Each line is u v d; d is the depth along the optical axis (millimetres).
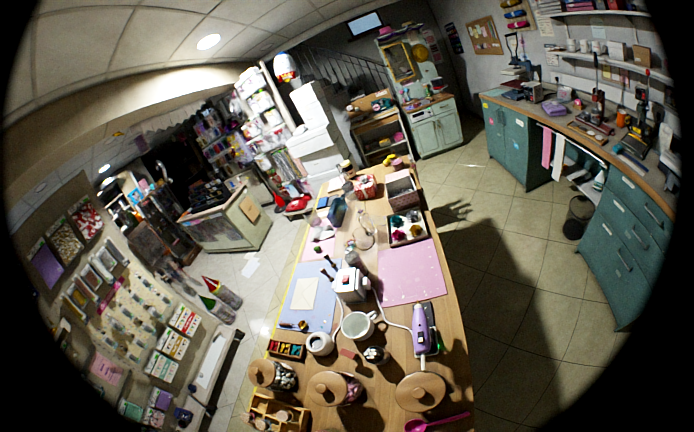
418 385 184
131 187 2328
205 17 927
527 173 1262
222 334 1120
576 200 717
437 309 422
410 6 2874
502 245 1118
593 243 389
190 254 2863
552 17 564
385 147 2826
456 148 2659
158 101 1072
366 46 3366
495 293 840
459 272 1159
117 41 451
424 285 518
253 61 2635
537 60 1097
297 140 2141
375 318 485
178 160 4865
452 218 1665
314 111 2064
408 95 2754
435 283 505
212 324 1184
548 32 772
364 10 2234
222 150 3301
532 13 830
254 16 1344
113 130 765
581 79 612
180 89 1312
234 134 2831
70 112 323
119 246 748
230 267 2358
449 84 3448
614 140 294
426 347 257
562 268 589
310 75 3455
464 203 1738
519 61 1237
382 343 393
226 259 2582
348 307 561
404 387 192
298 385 305
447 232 1559
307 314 578
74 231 371
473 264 1147
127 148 1919
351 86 3755
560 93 835
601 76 393
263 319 1403
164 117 1360
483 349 548
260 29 1681
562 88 809
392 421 140
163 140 3433
